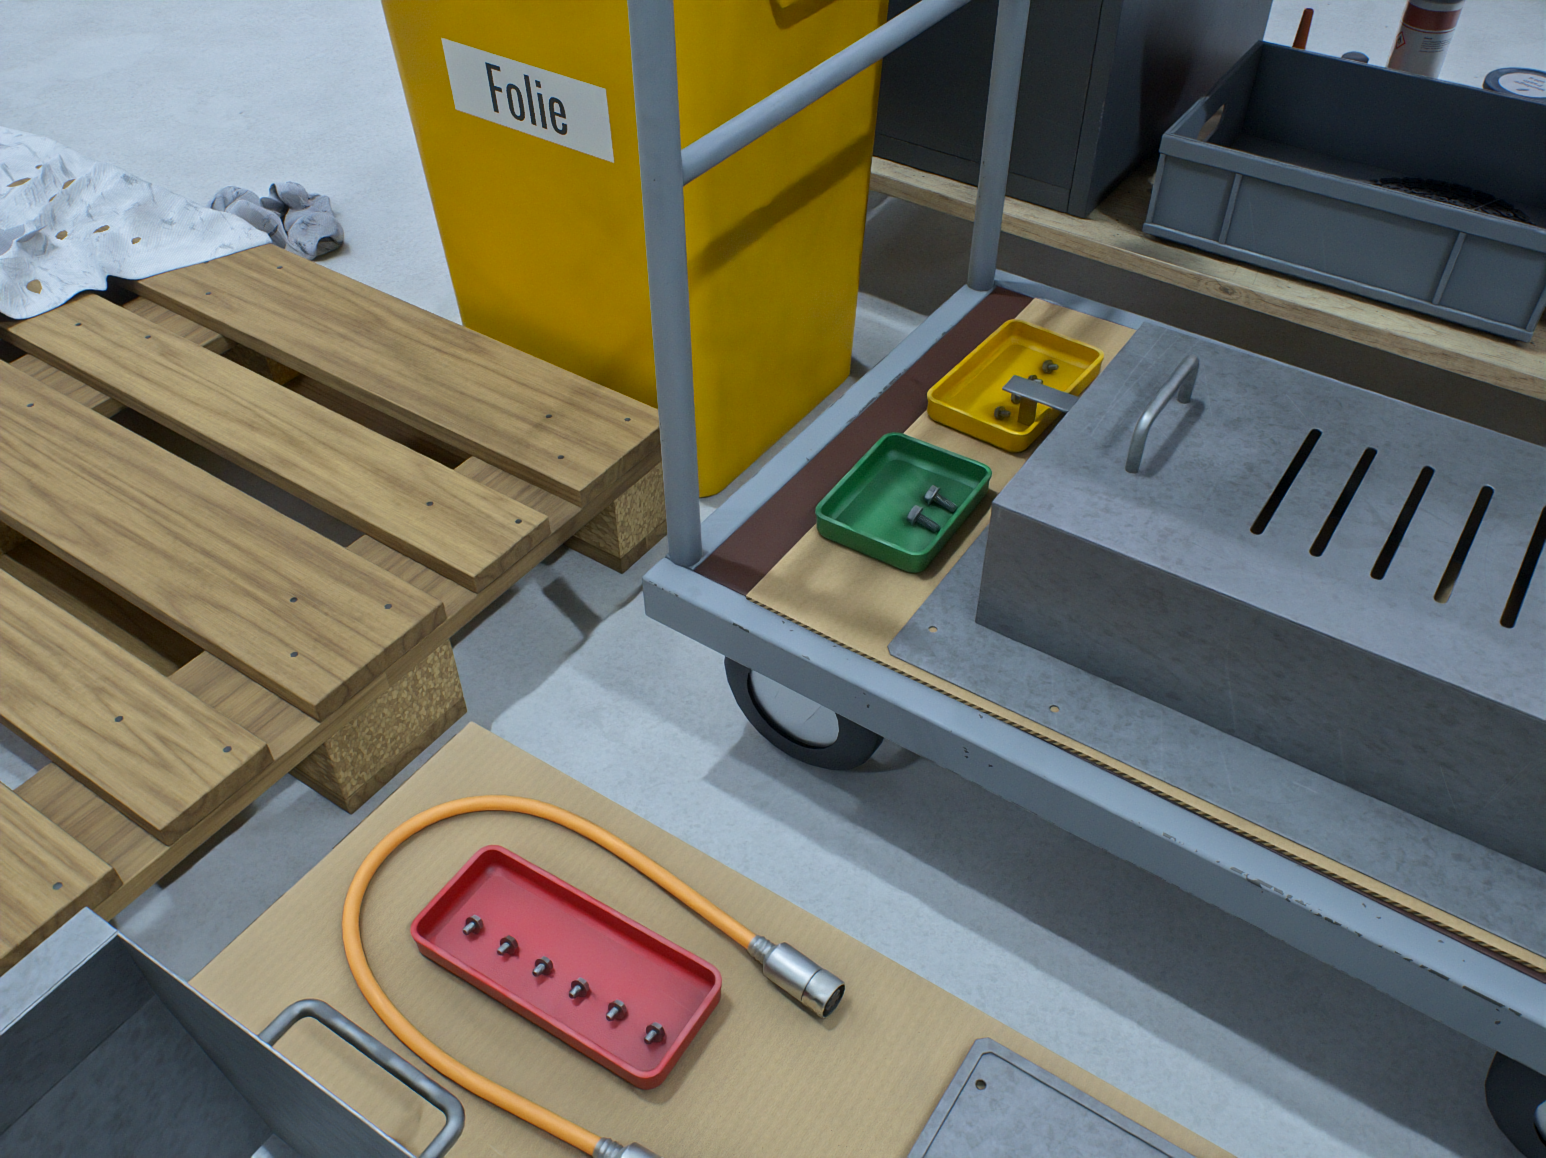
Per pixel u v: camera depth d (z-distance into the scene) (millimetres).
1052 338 1256
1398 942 817
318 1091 659
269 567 1184
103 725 1052
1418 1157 949
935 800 1176
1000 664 977
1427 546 891
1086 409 1002
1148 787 901
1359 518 911
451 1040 855
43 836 976
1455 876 844
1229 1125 965
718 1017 866
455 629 1183
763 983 884
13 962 914
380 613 1142
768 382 1461
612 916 895
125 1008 743
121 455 1300
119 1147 743
